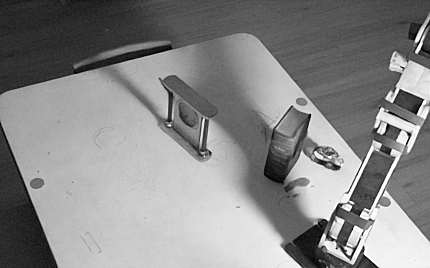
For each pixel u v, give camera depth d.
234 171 1.532
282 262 1.371
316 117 1.682
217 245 1.386
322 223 1.438
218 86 1.732
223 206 1.459
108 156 1.531
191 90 1.484
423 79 1.205
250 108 1.684
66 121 1.597
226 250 1.379
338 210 1.264
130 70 1.746
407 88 1.206
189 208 1.447
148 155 1.544
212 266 1.349
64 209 1.416
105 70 1.737
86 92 1.673
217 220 1.431
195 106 1.450
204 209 1.448
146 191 1.469
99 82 1.703
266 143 1.604
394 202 1.509
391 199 1.515
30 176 1.470
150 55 1.795
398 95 1.208
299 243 1.396
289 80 1.773
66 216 1.404
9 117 1.589
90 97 1.661
